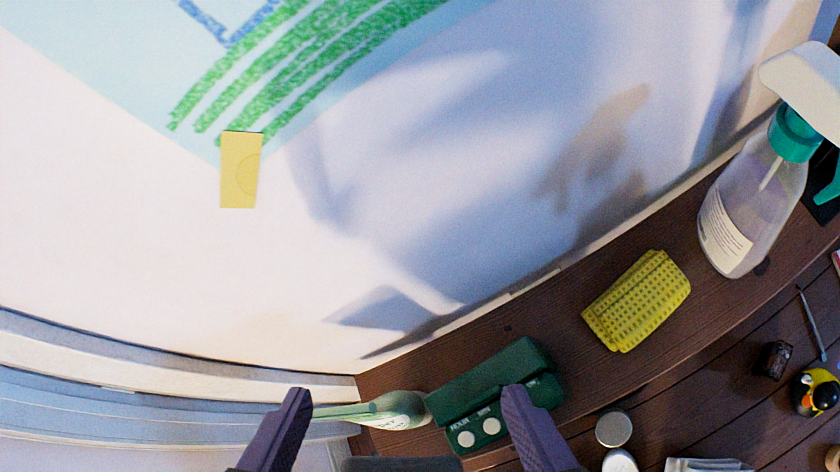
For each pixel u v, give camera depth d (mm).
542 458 111
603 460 384
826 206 208
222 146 136
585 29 146
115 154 115
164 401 738
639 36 157
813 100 89
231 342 294
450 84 154
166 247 171
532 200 261
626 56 167
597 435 367
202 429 789
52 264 139
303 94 133
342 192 189
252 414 970
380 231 229
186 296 214
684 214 300
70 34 70
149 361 247
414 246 258
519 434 137
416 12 119
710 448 312
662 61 177
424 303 353
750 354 332
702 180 299
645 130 234
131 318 211
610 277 321
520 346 271
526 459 124
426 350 392
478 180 220
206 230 174
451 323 437
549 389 245
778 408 278
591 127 211
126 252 160
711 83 209
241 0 92
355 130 159
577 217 313
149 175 132
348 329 348
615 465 353
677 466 292
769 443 266
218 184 153
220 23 96
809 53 84
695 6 144
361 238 229
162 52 93
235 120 129
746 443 286
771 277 229
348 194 192
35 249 125
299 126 144
